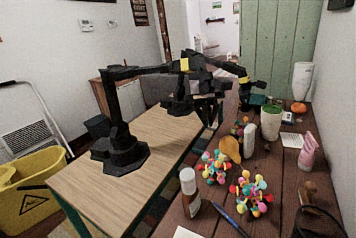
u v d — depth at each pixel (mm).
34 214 1150
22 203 1087
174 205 449
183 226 400
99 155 742
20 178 1262
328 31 723
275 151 600
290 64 1098
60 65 1697
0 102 1357
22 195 1076
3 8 1319
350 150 389
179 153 739
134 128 961
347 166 395
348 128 413
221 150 556
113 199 562
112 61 2210
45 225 1165
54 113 1694
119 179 636
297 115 805
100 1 1970
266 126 633
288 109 864
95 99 2058
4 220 1048
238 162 537
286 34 1043
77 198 577
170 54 2936
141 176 640
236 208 429
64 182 646
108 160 725
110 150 682
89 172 682
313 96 877
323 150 585
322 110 671
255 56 1189
